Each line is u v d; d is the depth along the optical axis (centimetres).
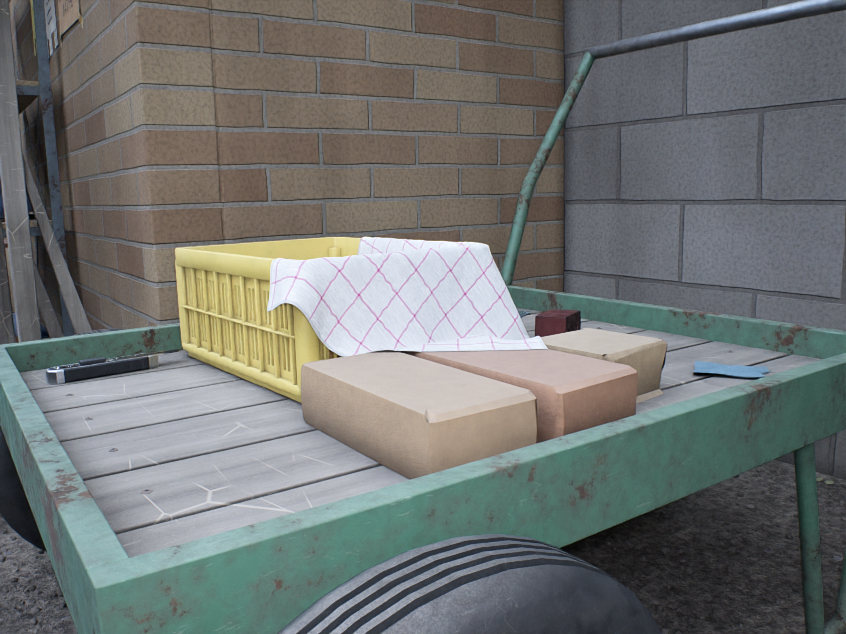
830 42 144.0
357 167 170.8
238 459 69.4
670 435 66.3
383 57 171.1
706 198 171.9
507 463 55.8
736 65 161.5
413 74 176.3
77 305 149.1
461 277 96.9
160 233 147.3
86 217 202.1
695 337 119.9
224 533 45.2
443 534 52.5
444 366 76.7
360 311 87.6
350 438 71.5
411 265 91.5
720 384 91.0
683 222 177.9
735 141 164.0
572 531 60.3
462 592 40.4
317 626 39.8
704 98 169.1
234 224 155.8
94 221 193.3
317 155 164.7
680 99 174.4
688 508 141.1
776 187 157.3
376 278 88.5
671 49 174.7
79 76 190.0
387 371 75.2
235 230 156.1
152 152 144.5
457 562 43.1
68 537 46.1
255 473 65.8
